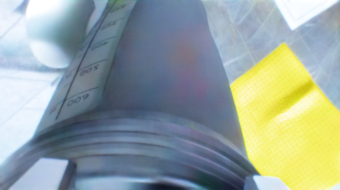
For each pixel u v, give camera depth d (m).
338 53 0.521
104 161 0.112
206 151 0.123
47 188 0.094
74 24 0.661
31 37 0.591
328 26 0.528
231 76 0.581
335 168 0.514
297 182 0.532
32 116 1.067
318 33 0.533
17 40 0.778
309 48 0.537
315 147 0.526
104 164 0.111
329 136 0.519
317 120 0.525
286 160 0.541
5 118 1.010
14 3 0.671
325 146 0.521
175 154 0.117
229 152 0.129
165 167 0.112
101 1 0.554
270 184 0.109
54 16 0.626
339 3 0.523
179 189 0.111
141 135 0.120
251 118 0.564
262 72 0.556
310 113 0.529
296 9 0.544
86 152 0.116
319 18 0.533
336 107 0.519
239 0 0.581
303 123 0.532
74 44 0.661
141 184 0.111
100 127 0.123
